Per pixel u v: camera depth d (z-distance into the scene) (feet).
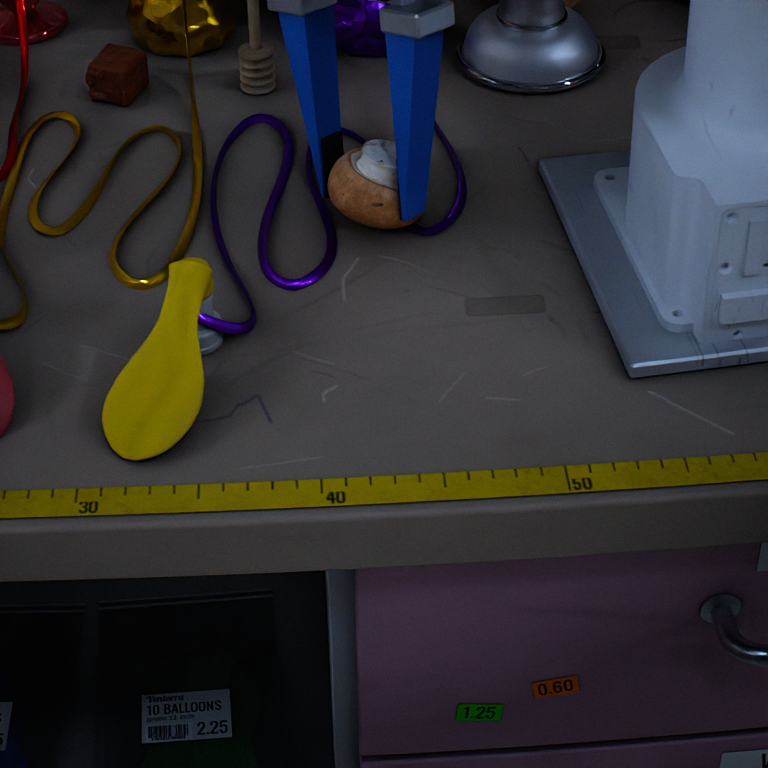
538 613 2.335
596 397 2.311
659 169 2.375
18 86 3.152
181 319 2.347
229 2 3.232
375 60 3.188
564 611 2.334
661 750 2.509
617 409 2.286
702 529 2.160
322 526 2.134
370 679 2.396
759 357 2.346
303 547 2.152
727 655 2.399
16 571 2.164
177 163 2.871
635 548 2.173
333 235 2.674
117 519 2.136
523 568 2.286
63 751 3.271
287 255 2.641
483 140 2.920
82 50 3.269
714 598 2.325
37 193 2.811
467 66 3.113
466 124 2.969
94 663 3.477
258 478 2.196
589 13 3.325
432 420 2.284
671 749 2.509
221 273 2.605
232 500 2.157
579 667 2.399
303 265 2.616
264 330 2.475
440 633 2.349
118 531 2.130
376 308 2.512
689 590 2.322
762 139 2.348
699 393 2.306
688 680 2.424
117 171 2.877
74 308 2.539
